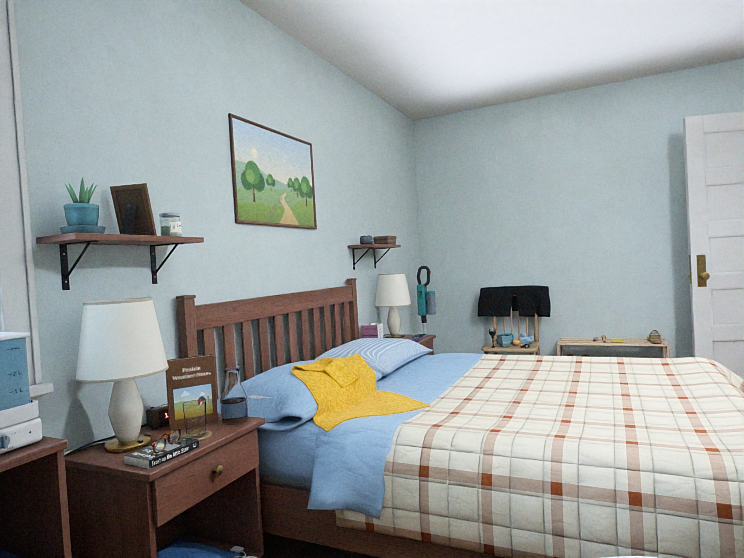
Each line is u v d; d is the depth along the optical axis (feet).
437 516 4.886
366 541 5.429
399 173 13.724
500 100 13.503
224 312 6.981
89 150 5.418
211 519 6.109
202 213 6.907
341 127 10.745
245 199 7.712
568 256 13.211
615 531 4.216
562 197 13.207
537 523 4.484
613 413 5.629
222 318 6.939
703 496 4.011
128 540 4.567
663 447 4.446
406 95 12.670
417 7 8.340
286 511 5.866
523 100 13.514
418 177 14.878
